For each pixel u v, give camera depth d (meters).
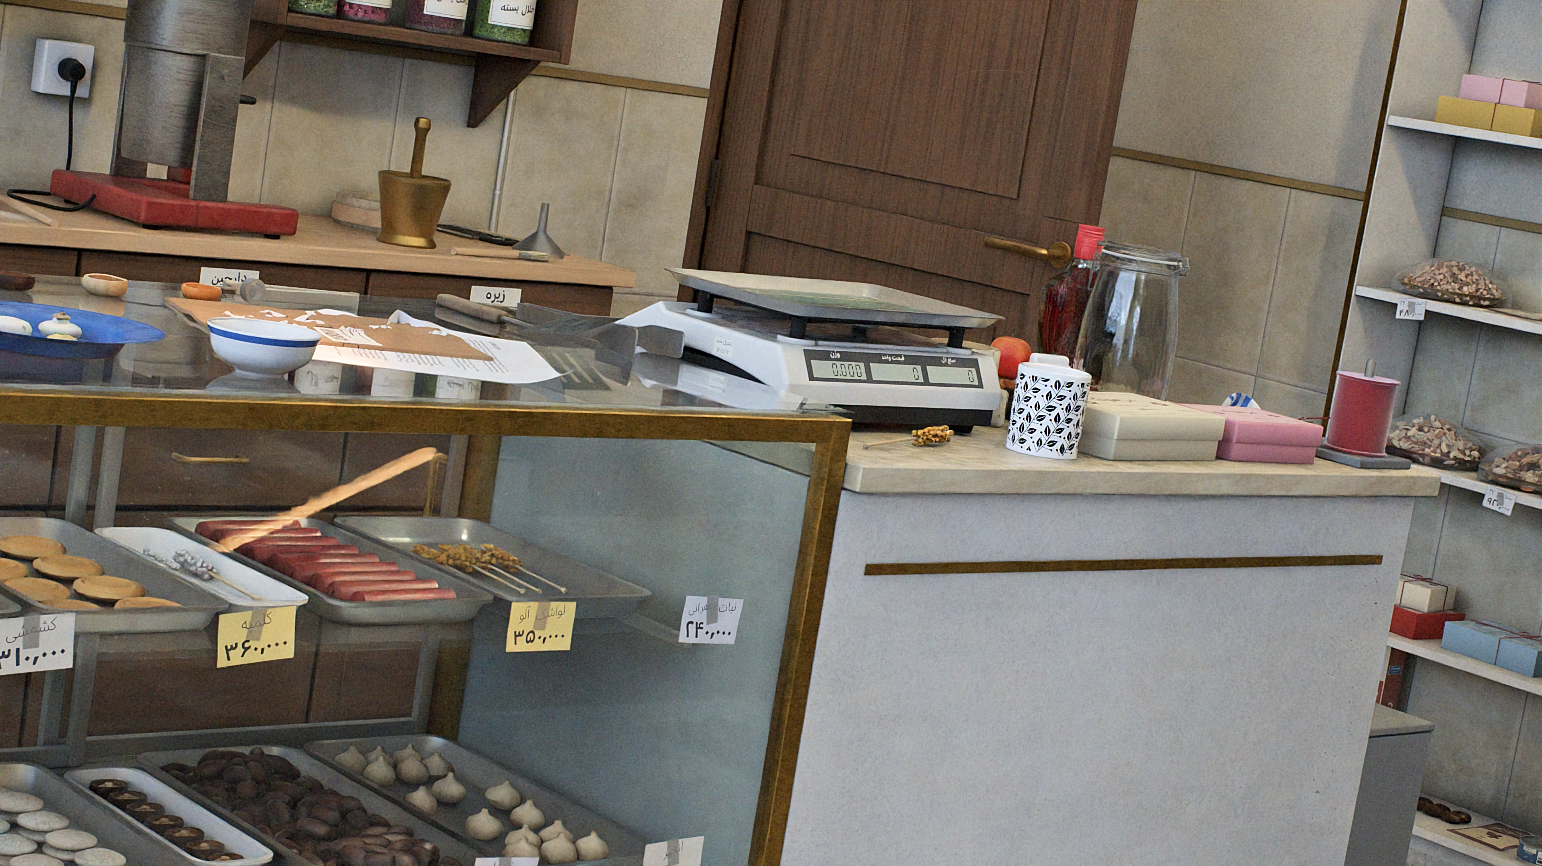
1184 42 5.721
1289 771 3.385
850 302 3.128
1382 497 3.393
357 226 4.585
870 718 2.866
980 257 4.875
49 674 2.902
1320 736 3.413
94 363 2.301
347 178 4.744
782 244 5.198
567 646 2.580
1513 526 5.112
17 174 4.338
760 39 5.214
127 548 2.733
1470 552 5.180
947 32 4.931
